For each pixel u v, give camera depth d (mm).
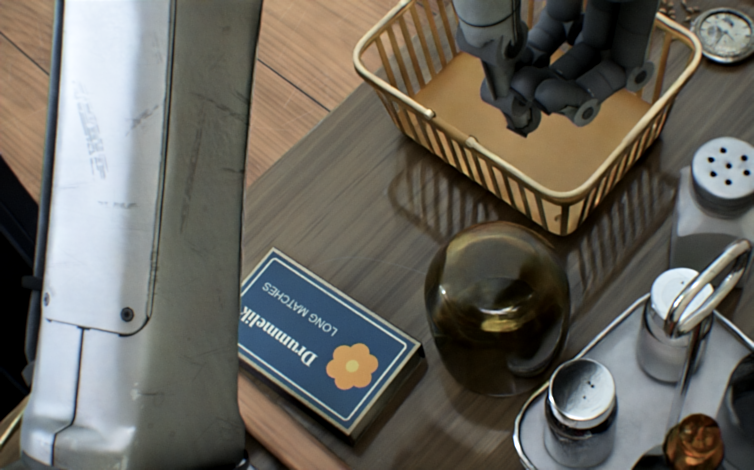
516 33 462
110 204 327
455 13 719
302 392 631
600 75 478
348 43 1846
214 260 347
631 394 618
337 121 744
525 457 597
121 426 323
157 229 324
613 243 672
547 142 710
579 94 473
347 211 709
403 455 626
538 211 649
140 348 324
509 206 695
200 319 344
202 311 344
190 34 327
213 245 346
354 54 664
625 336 636
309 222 709
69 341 335
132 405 323
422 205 703
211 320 348
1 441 616
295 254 699
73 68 335
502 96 493
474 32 458
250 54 353
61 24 354
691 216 599
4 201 1130
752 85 714
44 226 357
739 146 582
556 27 501
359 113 745
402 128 709
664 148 700
